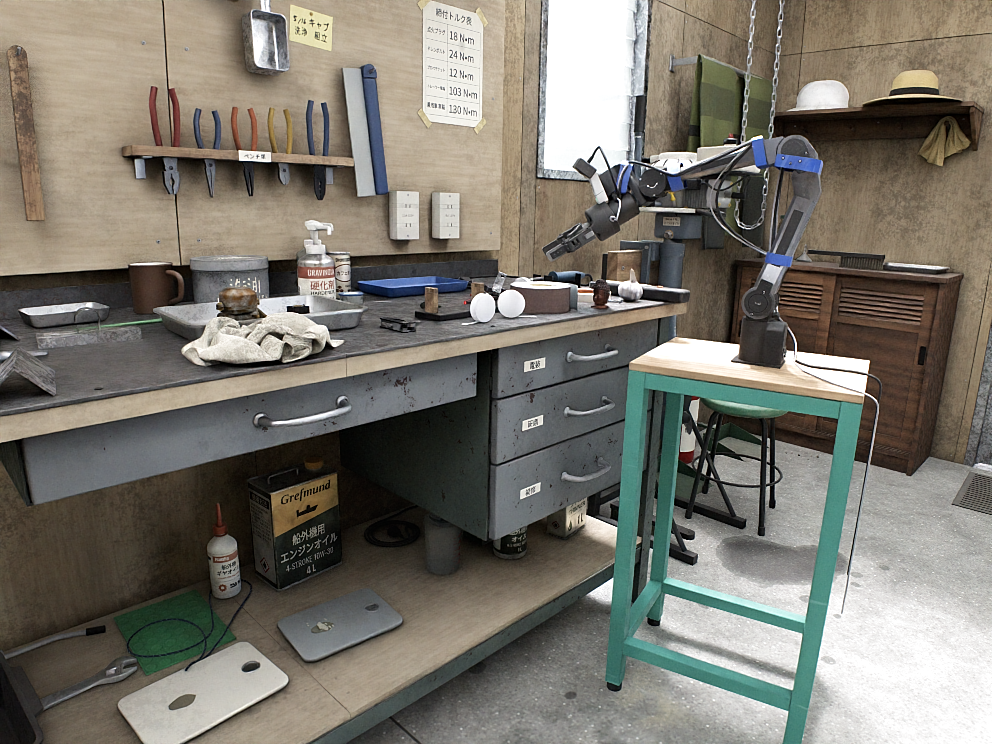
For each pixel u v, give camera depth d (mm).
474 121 1812
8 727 1027
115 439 758
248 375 832
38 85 1100
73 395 703
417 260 1820
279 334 894
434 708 1409
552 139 2166
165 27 1226
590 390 1419
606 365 1444
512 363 1226
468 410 1271
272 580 1466
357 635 1292
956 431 2852
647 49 2372
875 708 1412
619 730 1355
